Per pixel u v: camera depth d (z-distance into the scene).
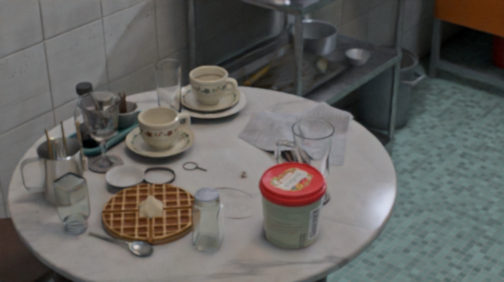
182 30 2.471
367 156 1.647
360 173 1.592
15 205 1.503
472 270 2.491
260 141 1.693
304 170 1.394
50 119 2.164
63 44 2.117
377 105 3.217
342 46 2.774
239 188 1.550
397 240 2.634
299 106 1.840
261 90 1.912
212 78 1.840
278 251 1.379
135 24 2.305
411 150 3.132
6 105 2.030
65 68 2.149
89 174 1.597
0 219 1.980
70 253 1.377
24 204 1.506
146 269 1.339
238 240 1.407
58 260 1.360
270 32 2.836
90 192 1.541
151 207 1.443
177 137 1.702
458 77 3.698
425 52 3.896
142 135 1.644
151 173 1.599
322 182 1.355
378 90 3.181
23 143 2.114
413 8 3.654
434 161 3.059
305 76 2.532
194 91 1.790
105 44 2.237
